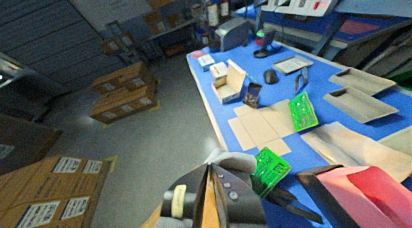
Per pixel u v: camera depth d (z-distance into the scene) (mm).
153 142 1533
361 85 406
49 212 877
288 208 189
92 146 1805
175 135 1511
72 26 2527
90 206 1136
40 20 2339
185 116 1688
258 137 386
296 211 183
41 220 830
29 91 3265
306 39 828
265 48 677
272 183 277
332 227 231
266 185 278
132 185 1230
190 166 1197
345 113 364
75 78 3401
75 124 2389
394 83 361
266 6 684
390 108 320
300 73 486
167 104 1992
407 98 345
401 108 332
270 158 316
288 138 361
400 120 315
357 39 611
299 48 1560
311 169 272
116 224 1037
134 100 1799
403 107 333
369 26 647
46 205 876
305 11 500
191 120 1606
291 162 319
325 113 380
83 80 3505
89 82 3606
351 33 650
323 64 524
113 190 1250
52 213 889
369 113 343
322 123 363
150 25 2456
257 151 360
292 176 299
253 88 413
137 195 1150
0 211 800
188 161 1237
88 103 2893
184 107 1823
